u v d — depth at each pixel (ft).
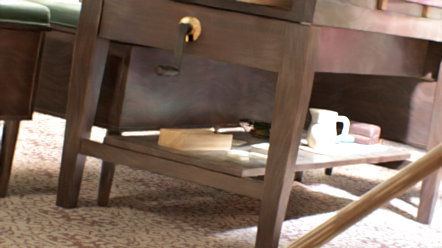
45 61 9.513
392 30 9.371
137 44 9.168
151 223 9.069
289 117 8.229
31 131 12.712
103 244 8.122
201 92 10.173
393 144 17.432
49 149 11.729
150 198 10.068
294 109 8.210
